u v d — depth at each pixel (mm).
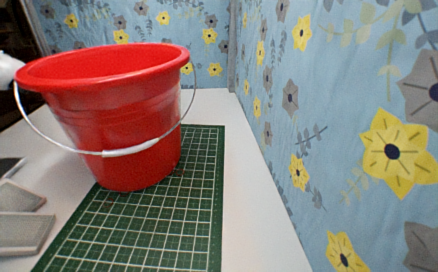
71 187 368
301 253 275
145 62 464
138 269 248
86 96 229
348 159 190
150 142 304
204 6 717
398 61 134
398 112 135
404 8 126
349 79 186
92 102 235
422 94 118
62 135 526
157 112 304
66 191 358
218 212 337
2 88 264
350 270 182
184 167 438
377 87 153
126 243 278
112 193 360
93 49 402
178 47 400
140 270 247
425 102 116
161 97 300
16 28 3190
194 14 726
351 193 185
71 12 653
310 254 259
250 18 547
